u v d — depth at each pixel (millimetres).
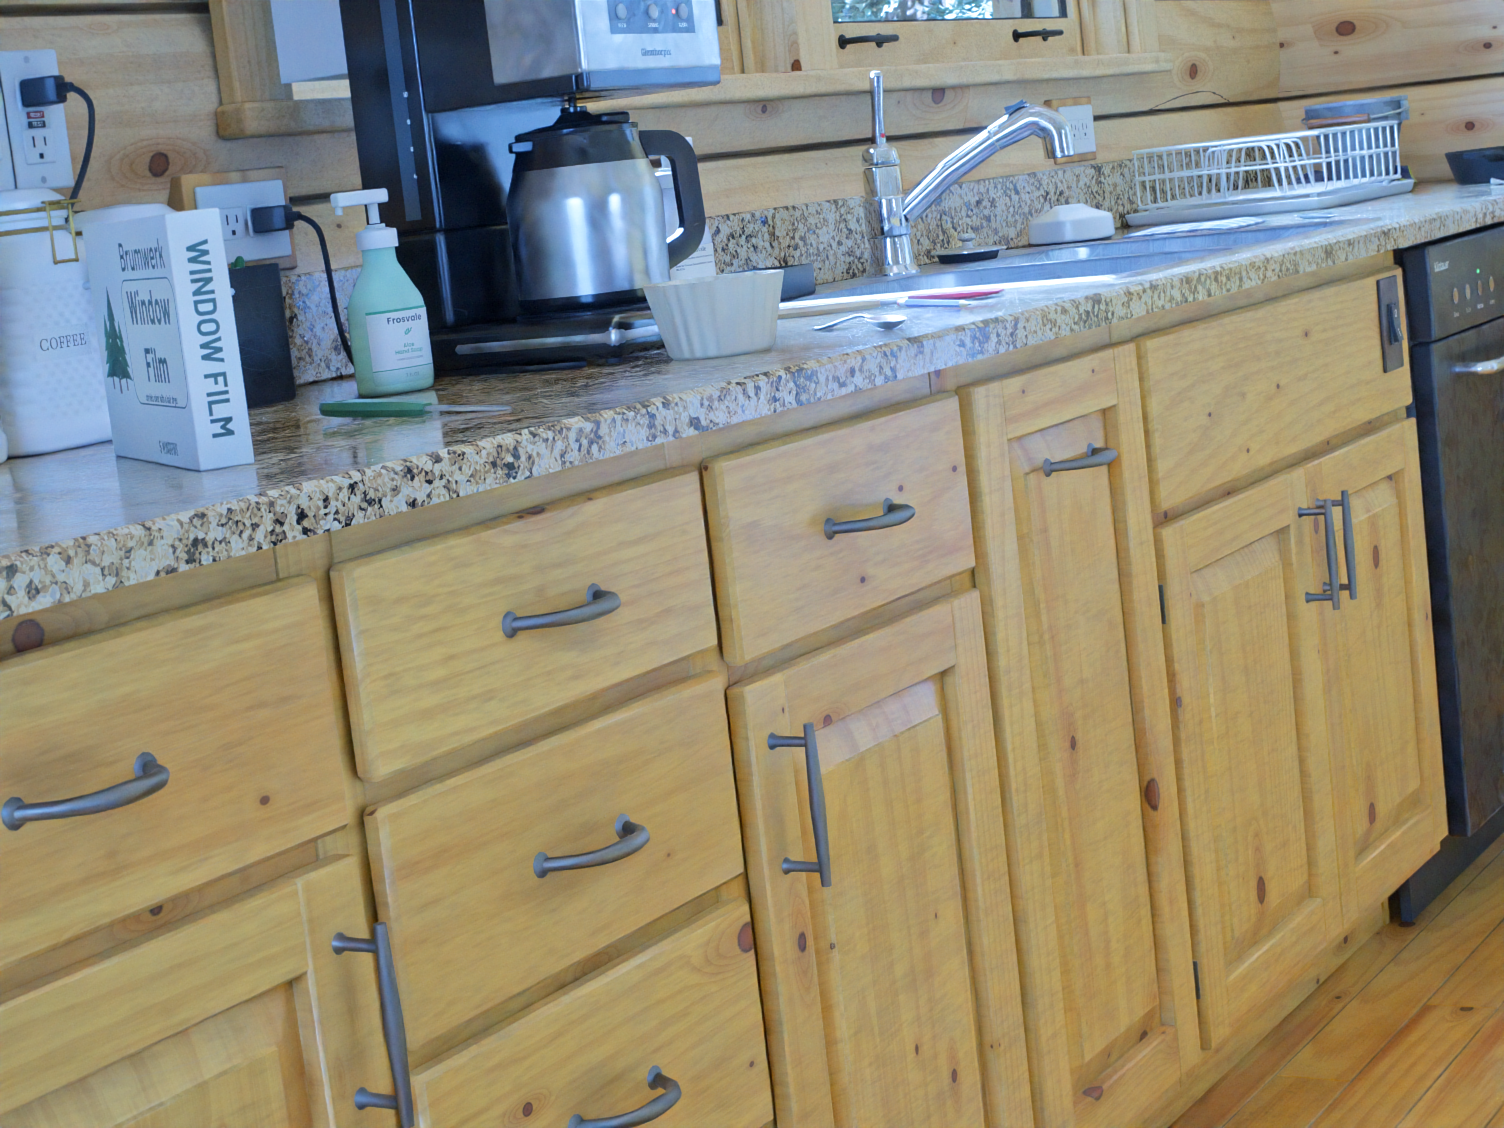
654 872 1856
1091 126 3945
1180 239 3401
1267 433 2885
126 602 1460
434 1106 1643
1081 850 2456
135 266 1718
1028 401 2379
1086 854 2465
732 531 1952
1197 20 4352
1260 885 2838
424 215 2267
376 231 2144
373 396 2154
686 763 1893
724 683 1977
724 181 3108
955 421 2257
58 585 1342
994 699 2331
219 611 1492
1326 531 2941
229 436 1660
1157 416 2629
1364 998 3201
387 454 1625
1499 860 3707
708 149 3095
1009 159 3740
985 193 3604
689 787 1896
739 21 3227
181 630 1466
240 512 1457
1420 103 4551
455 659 1672
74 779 1395
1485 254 3518
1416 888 3492
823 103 3297
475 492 1636
